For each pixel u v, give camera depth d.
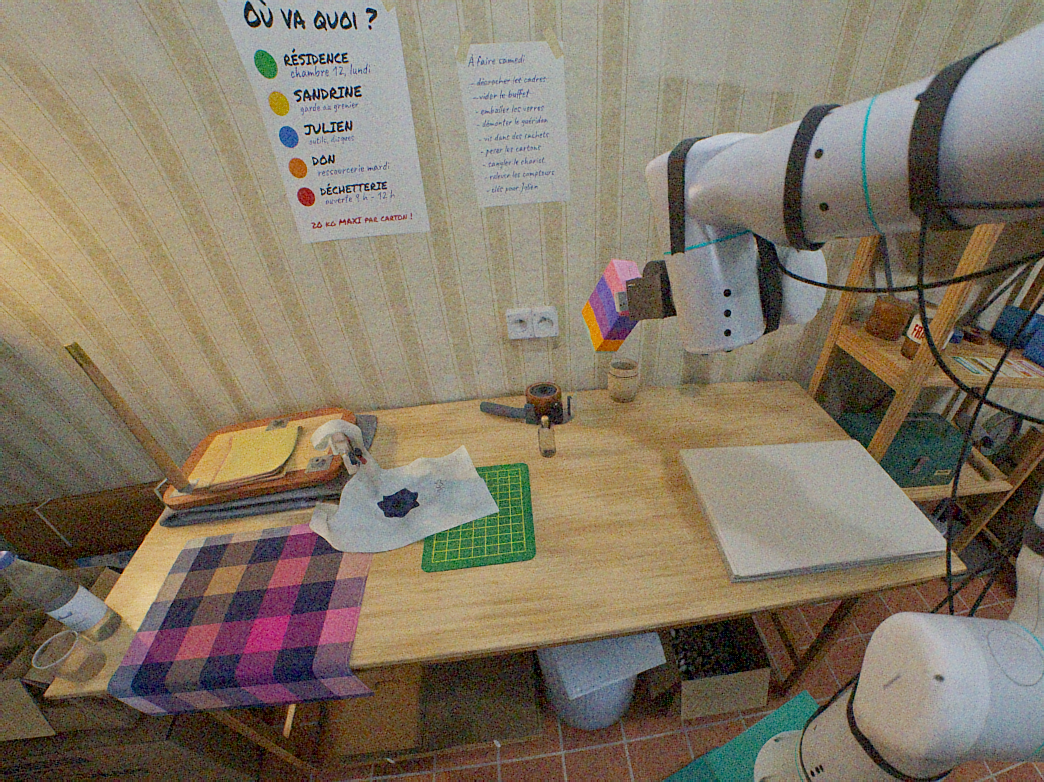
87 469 1.066
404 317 0.997
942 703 0.267
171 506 0.801
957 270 0.750
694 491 0.912
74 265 0.724
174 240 0.745
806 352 1.270
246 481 0.834
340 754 1.130
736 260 0.405
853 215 0.289
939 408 1.539
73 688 0.574
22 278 0.719
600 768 1.236
